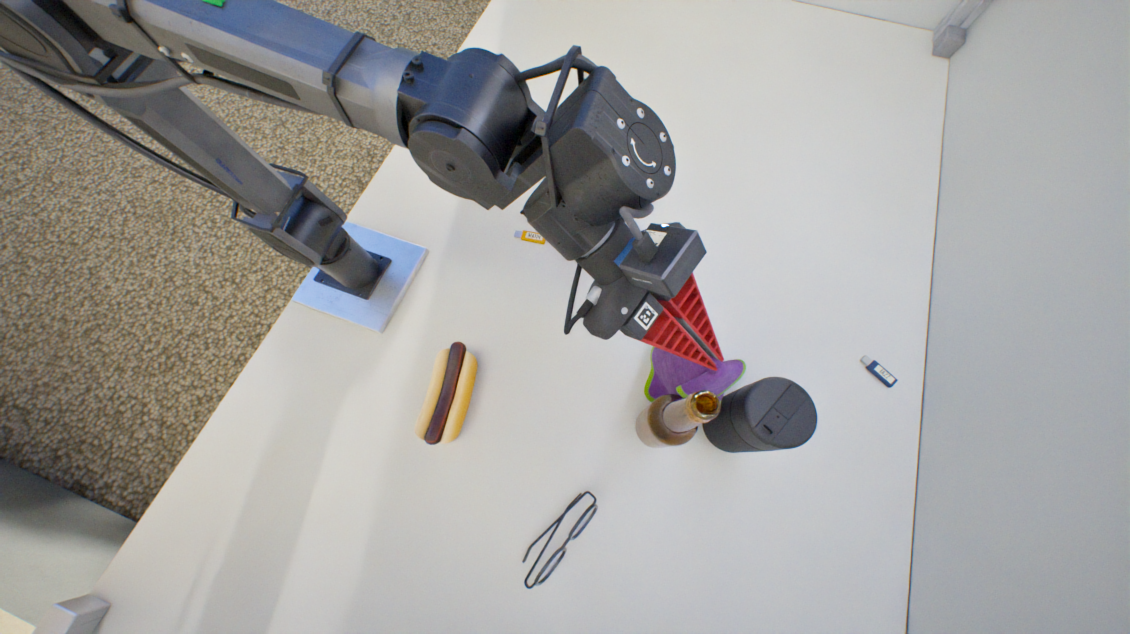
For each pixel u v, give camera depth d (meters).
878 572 0.496
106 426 1.372
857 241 0.658
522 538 0.508
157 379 1.428
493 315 0.613
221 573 0.495
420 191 0.692
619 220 0.294
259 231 0.444
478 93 0.217
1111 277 0.394
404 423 0.557
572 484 0.530
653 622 0.478
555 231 0.274
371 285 0.610
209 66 0.231
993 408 0.464
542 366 0.585
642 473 0.535
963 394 0.508
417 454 0.543
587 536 0.509
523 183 0.244
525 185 0.246
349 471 0.536
